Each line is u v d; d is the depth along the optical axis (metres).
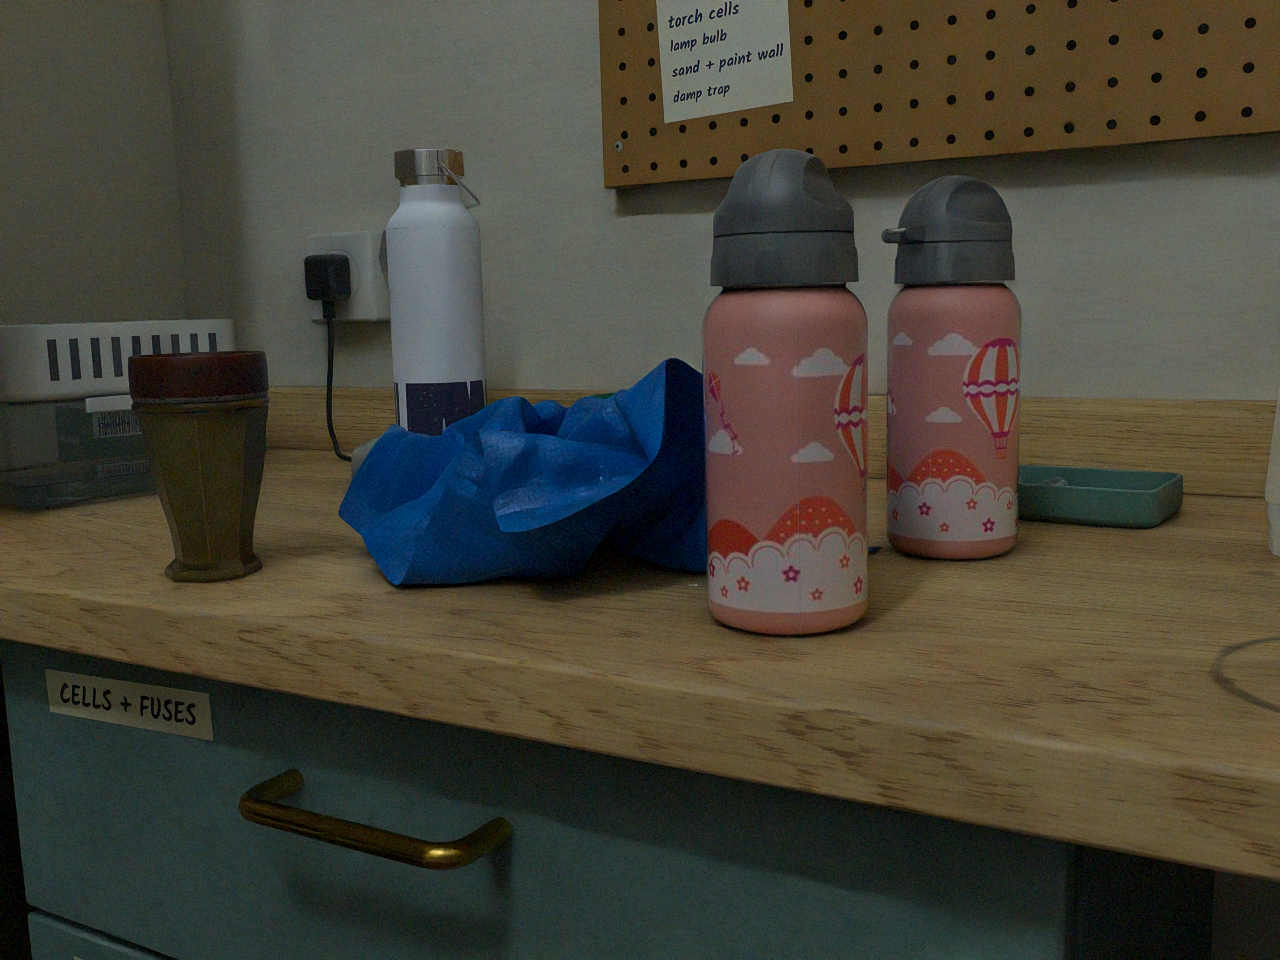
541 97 1.015
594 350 1.022
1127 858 0.499
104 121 1.174
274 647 0.533
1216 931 0.834
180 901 0.640
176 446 0.598
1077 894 0.420
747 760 0.421
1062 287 0.828
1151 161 0.789
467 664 0.479
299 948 0.597
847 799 0.405
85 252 1.164
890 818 0.430
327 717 0.566
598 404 0.632
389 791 0.552
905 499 0.620
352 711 0.557
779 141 0.890
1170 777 0.351
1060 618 0.502
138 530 0.767
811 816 0.445
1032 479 0.785
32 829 0.700
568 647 0.480
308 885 0.588
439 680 0.487
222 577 0.614
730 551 0.487
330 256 1.085
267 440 1.208
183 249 1.257
